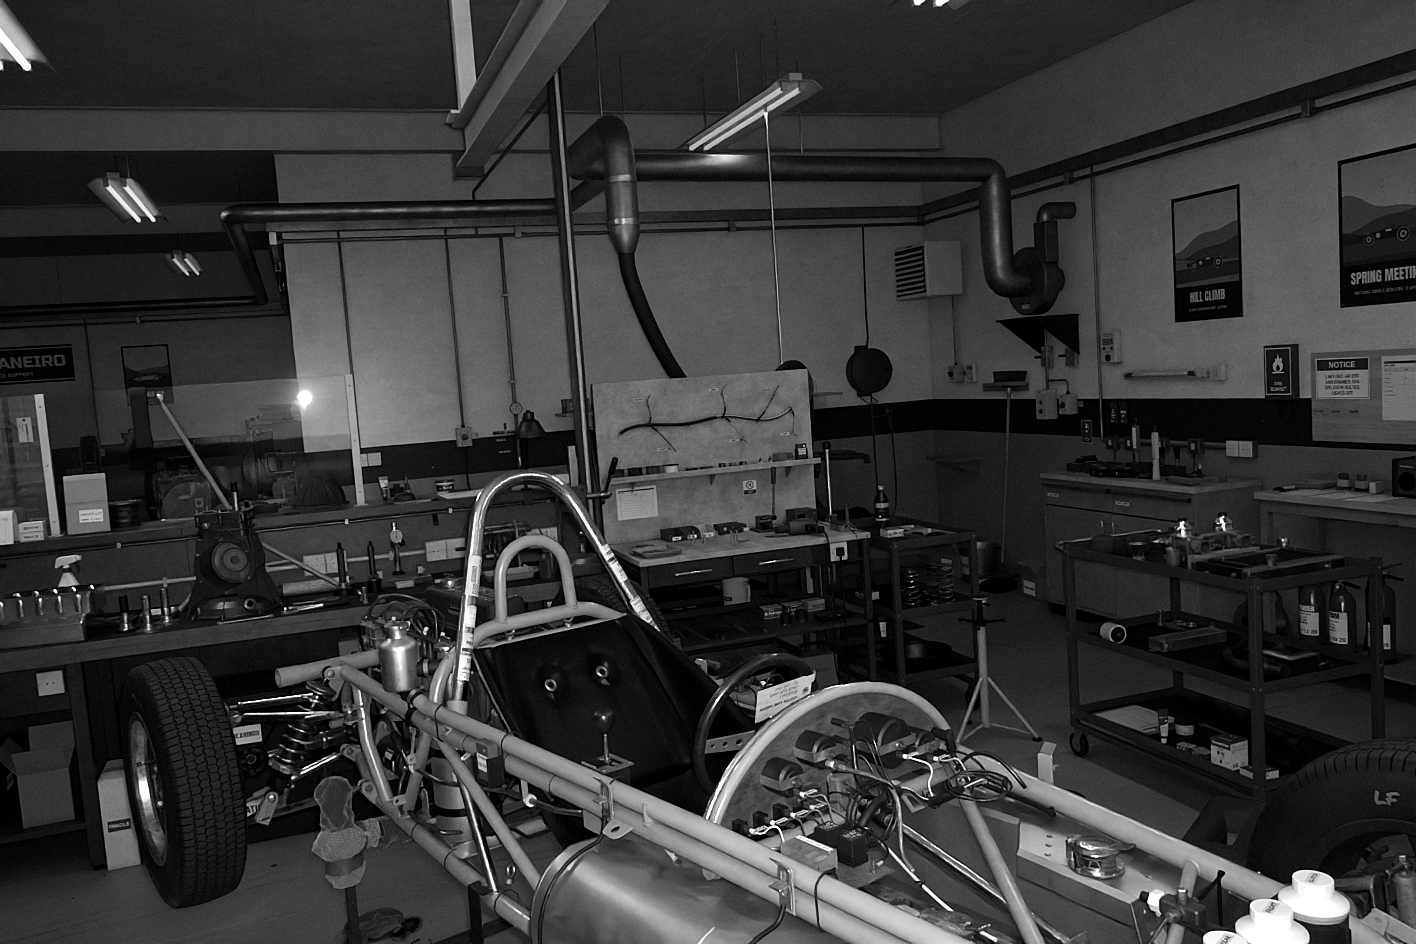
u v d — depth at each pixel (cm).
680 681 247.0
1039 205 757.1
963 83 764.9
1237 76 591.9
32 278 1269.4
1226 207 606.8
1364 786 170.4
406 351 770.7
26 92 630.5
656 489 539.2
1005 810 181.1
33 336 1273.2
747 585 569.6
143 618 421.6
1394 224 515.9
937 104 823.3
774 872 149.1
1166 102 640.6
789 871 146.1
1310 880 132.1
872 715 181.6
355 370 760.5
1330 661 401.1
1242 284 601.9
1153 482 622.0
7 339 1265.0
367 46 591.2
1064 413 741.5
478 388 788.4
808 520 523.3
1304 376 570.5
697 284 836.8
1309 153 555.1
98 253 1278.0
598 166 632.3
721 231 840.5
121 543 466.7
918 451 907.2
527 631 263.1
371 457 762.9
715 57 658.6
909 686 579.7
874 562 899.5
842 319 877.8
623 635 251.1
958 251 835.2
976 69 729.6
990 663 611.8
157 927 369.2
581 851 174.9
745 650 608.1
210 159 834.2
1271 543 555.9
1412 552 523.6
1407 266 511.9
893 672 535.3
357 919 263.4
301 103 695.3
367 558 499.4
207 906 382.1
